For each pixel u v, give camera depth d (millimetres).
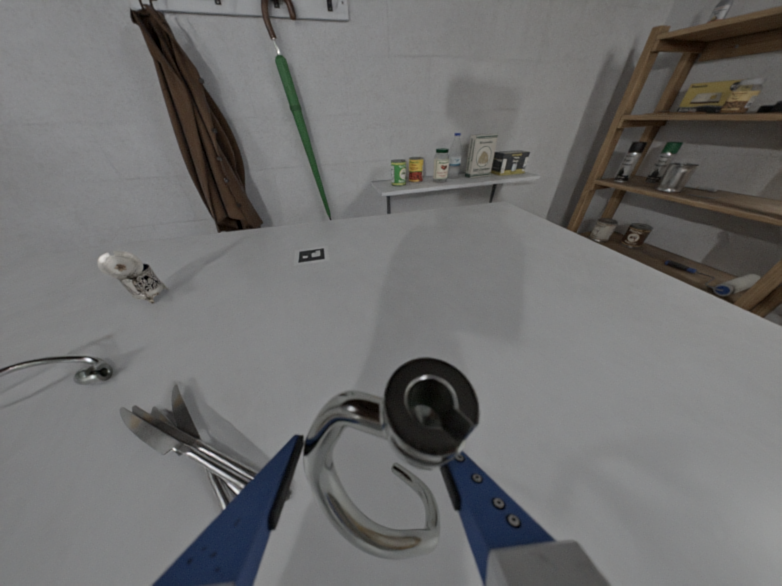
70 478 257
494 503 68
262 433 288
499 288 511
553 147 1532
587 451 264
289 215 1310
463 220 836
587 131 1537
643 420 289
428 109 1216
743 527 214
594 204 1813
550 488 239
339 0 911
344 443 277
